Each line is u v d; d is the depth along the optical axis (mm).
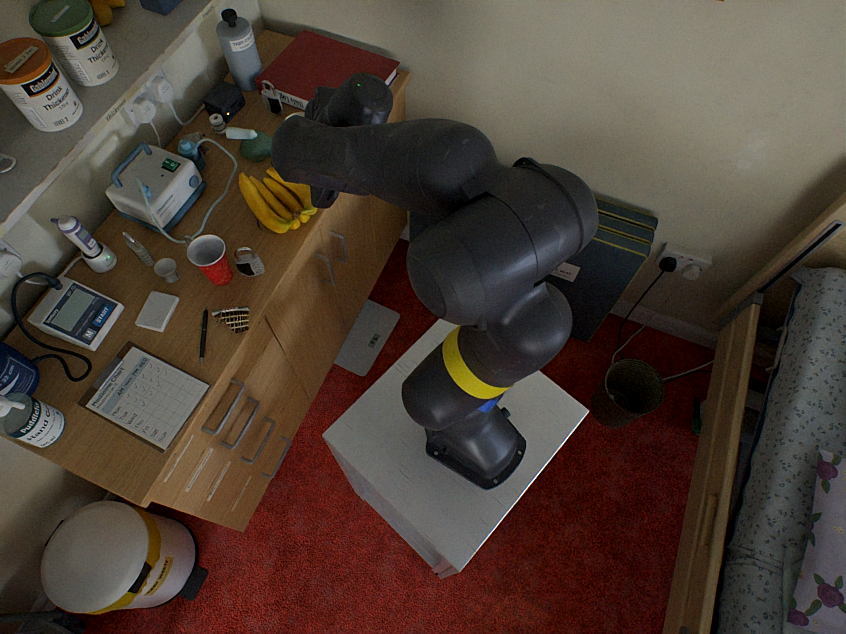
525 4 1283
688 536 1428
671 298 1970
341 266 1644
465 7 1350
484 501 1091
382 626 1677
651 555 1770
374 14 1472
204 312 1195
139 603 1524
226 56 1435
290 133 786
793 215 1471
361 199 1600
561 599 1711
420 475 1114
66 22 899
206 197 1352
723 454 1410
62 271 1254
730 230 1600
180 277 1247
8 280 1158
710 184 1495
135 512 1460
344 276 1704
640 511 1832
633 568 1752
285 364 1499
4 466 1327
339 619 1685
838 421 1263
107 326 1171
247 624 1678
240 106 1479
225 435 1298
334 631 1670
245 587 1725
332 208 1418
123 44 1041
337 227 1499
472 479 1102
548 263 554
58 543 1406
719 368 1642
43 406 1025
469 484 1106
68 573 1367
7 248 1095
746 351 1516
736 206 1521
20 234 1146
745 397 1455
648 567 1754
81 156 1219
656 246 1779
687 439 1944
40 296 1249
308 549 1776
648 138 1452
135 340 1175
